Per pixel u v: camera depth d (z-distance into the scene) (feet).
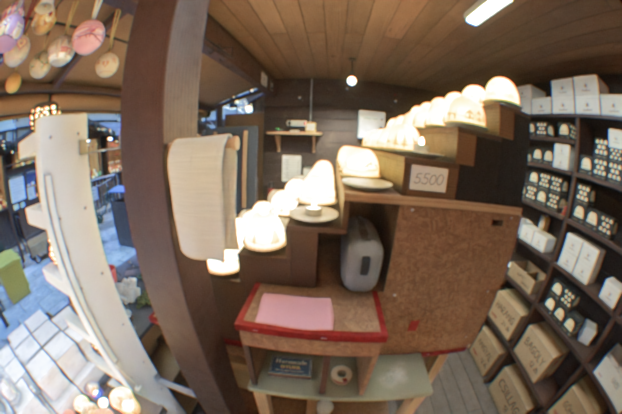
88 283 1.073
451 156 1.437
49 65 0.887
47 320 1.382
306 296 1.655
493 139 1.288
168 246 1.056
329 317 1.421
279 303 1.544
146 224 1.035
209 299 1.445
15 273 3.955
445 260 1.593
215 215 0.977
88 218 1.104
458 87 5.981
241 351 2.590
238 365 2.464
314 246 1.666
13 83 0.526
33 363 0.765
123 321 1.379
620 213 1.296
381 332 1.288
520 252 4.487
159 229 1.033
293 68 6.471
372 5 2.631
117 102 3.812
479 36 2.595
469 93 1.657
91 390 1.166
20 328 0.984
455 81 5.498
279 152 8.597
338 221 1.756
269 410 1.701
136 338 1.497
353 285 1.634
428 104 2.841
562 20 0.873
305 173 8.741
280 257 1.731
